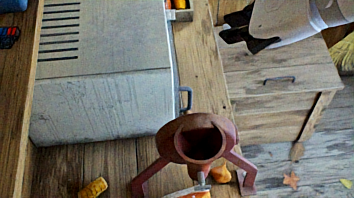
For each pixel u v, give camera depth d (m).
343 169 1.995
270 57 1.734
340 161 2.020
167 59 0.890
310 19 0.571
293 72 1.688
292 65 1.710
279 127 1.905
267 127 1.891
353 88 2.280
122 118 0.998
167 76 0.880
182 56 1.267
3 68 0.574
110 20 0.958
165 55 0.896
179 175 1.037
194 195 0.960
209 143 0.775
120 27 0.945
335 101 2.229
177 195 0.964
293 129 1.938
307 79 1.667
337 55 2.071
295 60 1.725
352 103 2.222
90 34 0.932
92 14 0.969
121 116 0.990
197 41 1.304
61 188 1.015
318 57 1.736
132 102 0.946
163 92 0.928
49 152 1.073
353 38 1.972
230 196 1.006
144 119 1.014
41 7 0.660
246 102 1.690
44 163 1.055
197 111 1.150
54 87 0.865
